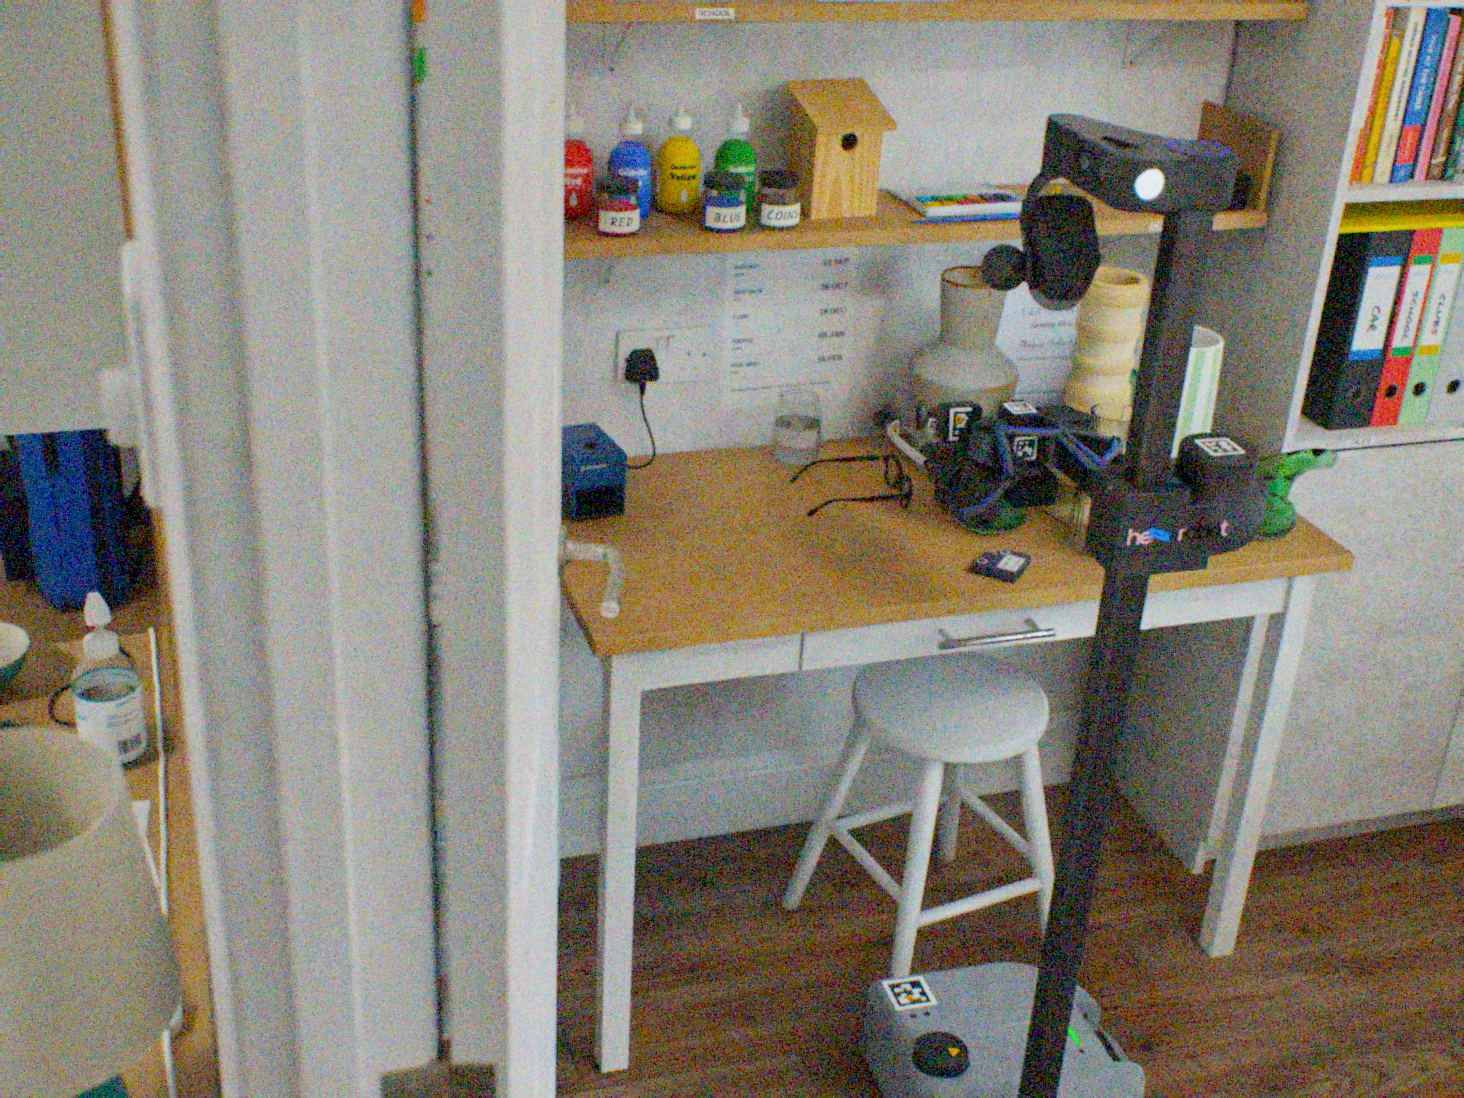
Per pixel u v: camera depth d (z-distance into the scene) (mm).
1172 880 2985
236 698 887
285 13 739
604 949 2407
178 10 736
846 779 2721
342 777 913
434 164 796
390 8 763
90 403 1537
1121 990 2726
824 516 2494
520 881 1100
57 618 2619
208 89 754
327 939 956
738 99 2473
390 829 951
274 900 948
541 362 1238
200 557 848
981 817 2811
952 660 2713
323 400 820
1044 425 2073
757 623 2209
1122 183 1651
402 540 877
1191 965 2789
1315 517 2704
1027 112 2622
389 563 880
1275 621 2554
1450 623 2899
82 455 2521
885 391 2759
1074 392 2458
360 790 934
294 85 753
